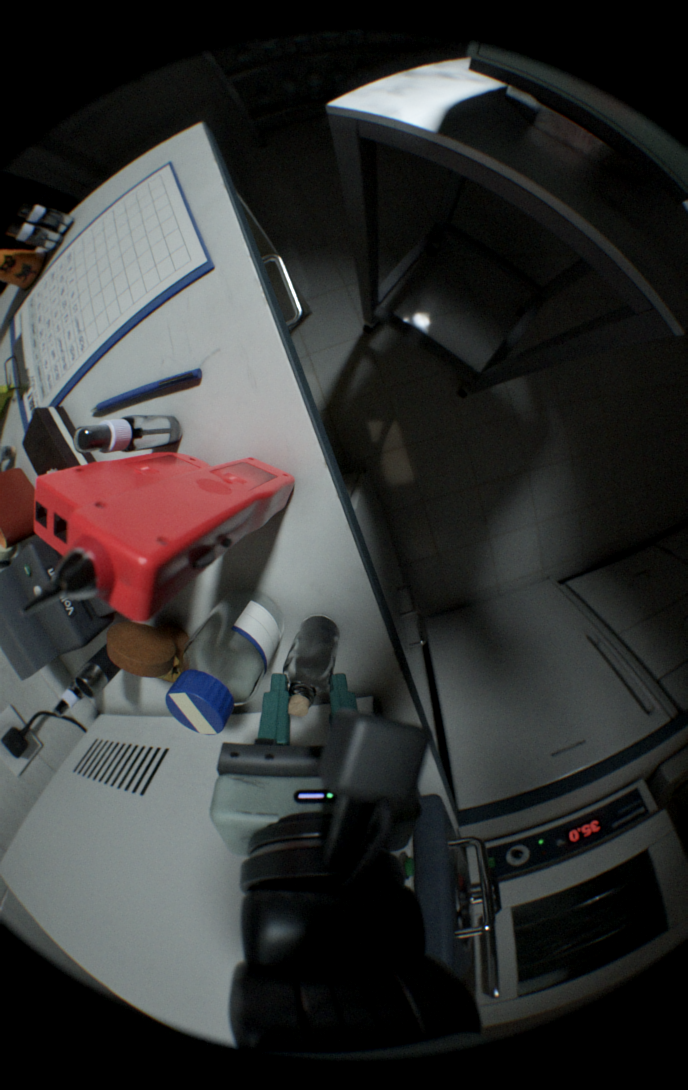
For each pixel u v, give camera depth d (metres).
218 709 0.179
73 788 0.224
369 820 0.076
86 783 0.236
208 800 0.218
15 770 0.194
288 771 0.128
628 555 1.110
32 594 0.235
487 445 1.051
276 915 0.052
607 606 0.868
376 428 1.062
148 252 0.179
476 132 0.095
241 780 0.118
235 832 0.097
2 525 0.207
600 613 0.858
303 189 0.724
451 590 1.243
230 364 0.225
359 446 1.086
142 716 0.388
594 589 0.975
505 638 0.959
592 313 0.818
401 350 0.964
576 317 0.838
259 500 0.178
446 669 0.938
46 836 0.133
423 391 1.007
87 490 0.122
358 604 0.288
